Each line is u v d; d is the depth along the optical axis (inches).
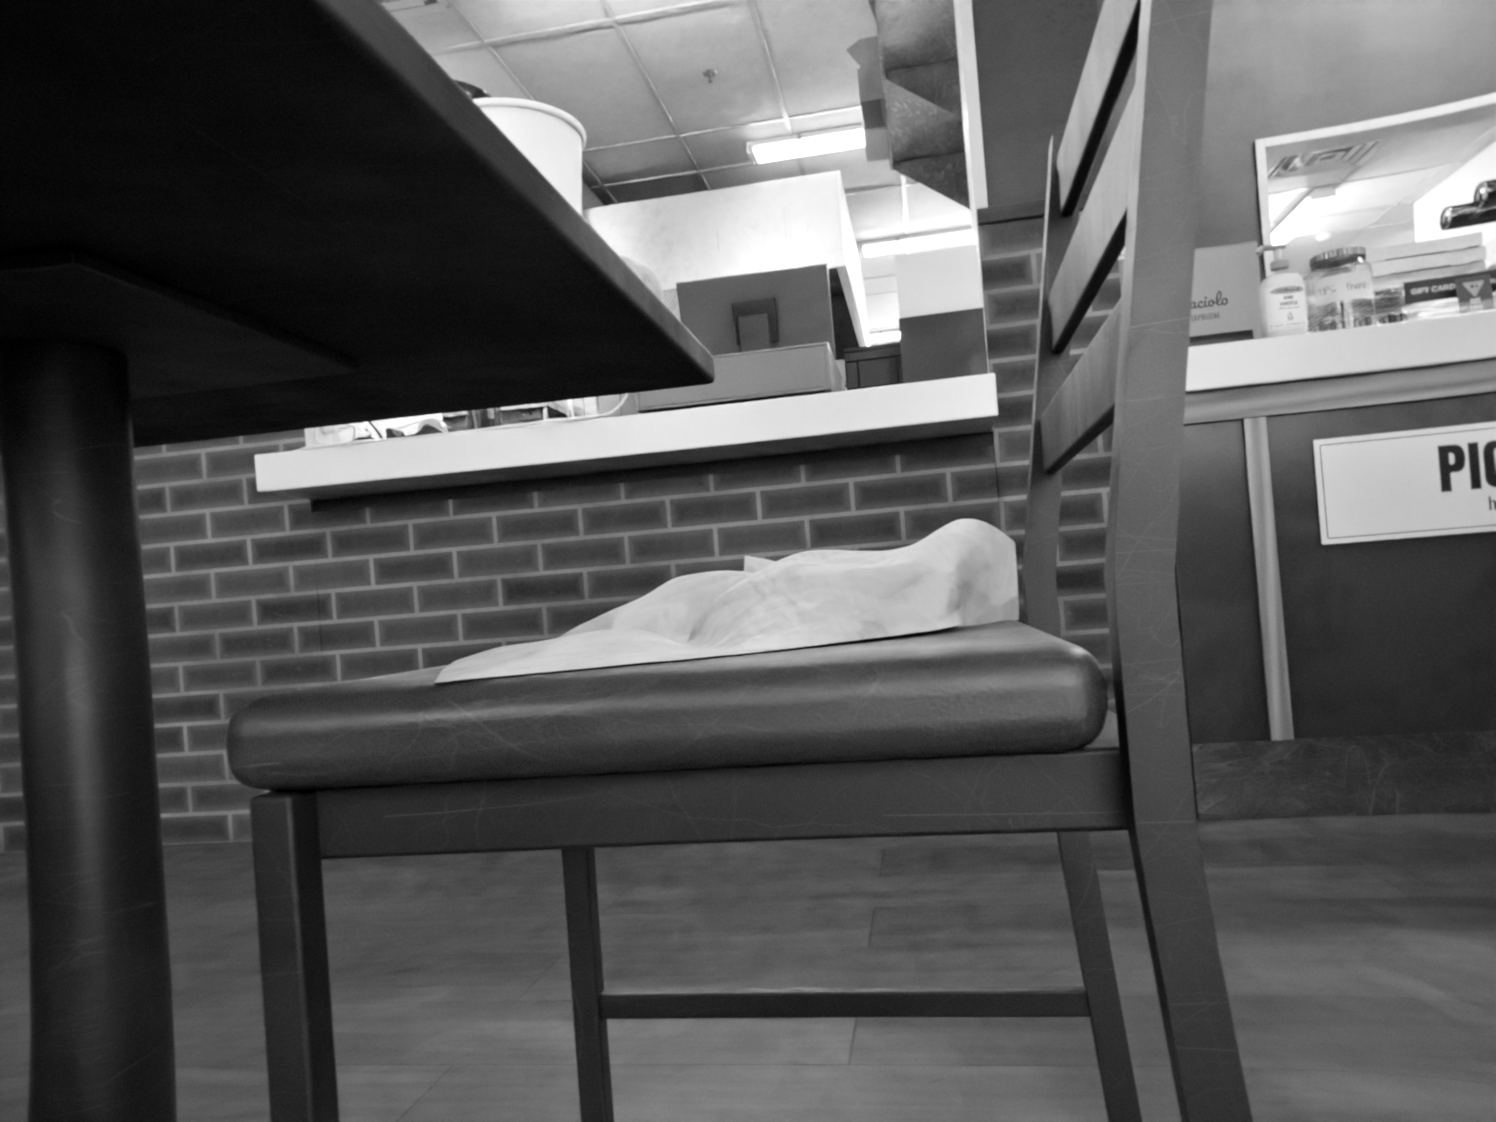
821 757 16.98
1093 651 87.22
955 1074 41.97
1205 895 15.83
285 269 24.29
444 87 18.00
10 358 27.00
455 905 72.59
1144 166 15.97
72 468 27.20
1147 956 53.08
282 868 18.57
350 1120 42.22
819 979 53.29
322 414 40.74
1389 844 70.01
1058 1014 30.81
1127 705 16.02
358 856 19.24
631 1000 33.14
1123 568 16.03
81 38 14.83
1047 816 17.03
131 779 27.71
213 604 101.88
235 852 96.67
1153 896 15.96
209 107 16.72
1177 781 15.89
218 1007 56.40
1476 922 55.07
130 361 29.71
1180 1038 15.89
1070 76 88.07
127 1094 27.22
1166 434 15.92
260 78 15.95
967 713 16.29
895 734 16.55
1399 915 56.51
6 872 96.83
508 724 17.66
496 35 187.33
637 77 205.76
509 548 96.48
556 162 28.17
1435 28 157.87
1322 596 78.61
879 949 57.00
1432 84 157.80
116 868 27.28
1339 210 320.13
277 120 17.26
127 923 27.40
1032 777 17.07
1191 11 15.86
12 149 17.89
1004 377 88.50
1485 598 76.70
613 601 94.70
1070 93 88.07
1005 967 53.02
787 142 235.82
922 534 89.72
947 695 16.35
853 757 16.92
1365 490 77.85
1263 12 161.77
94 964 26.92
